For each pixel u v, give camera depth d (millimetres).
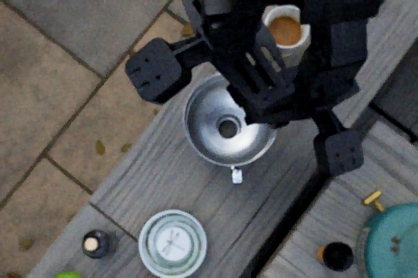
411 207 617
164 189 794
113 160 1655
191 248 772
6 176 1646
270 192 794
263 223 787
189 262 767
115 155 1657
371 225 631
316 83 569
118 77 1695
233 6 422
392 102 987
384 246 604
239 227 786
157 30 1720
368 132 685
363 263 624
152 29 1721
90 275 774
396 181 674
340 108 813
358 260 643
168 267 766
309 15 415
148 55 484
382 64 824
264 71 530
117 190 793
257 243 782
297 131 808
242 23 452
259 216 788
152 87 480
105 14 1727
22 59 1703
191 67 489
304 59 571
